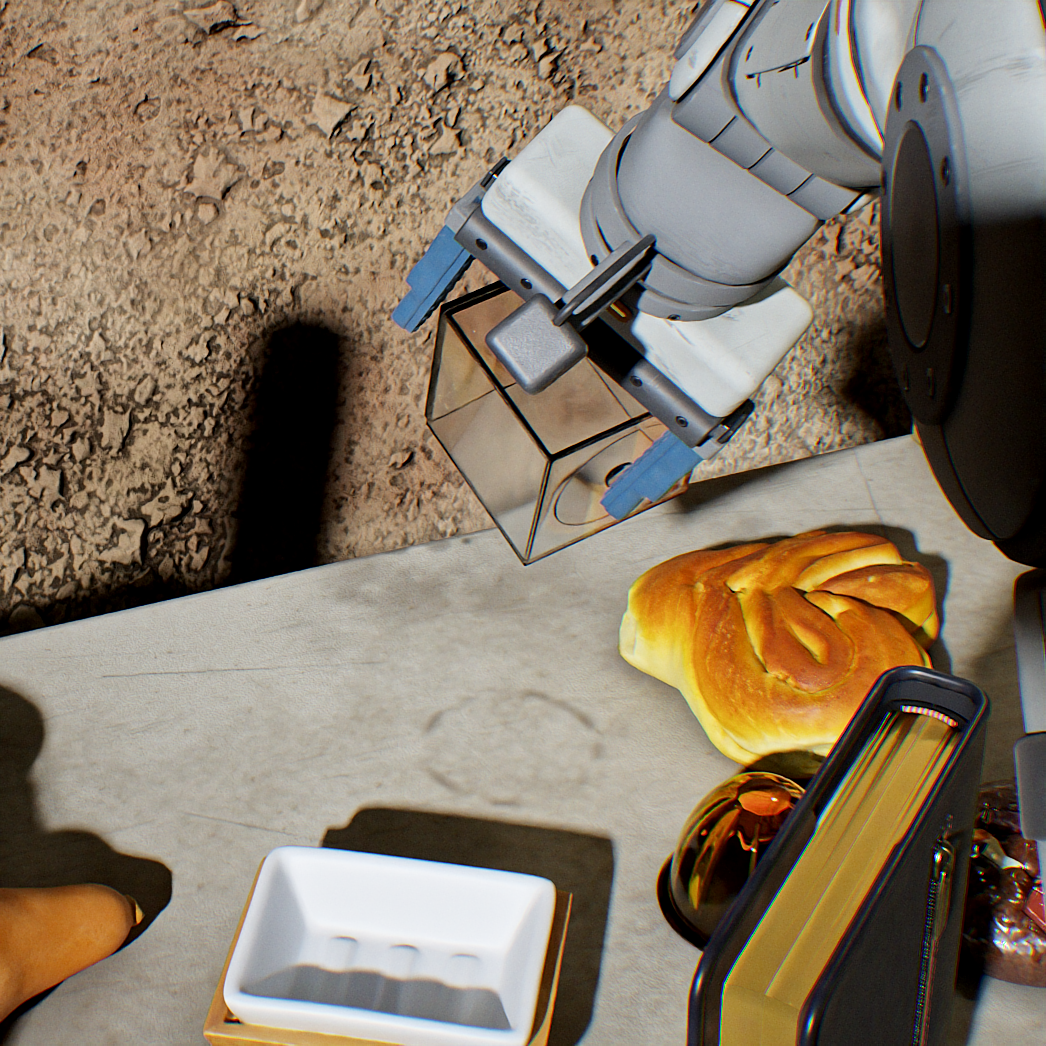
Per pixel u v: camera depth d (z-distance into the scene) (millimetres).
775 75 586
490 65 1711
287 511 1708
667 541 1169
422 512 1731
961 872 720
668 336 794
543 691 1081
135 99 1649
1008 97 318
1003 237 318
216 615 1153
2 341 1658
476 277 1731
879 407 1835
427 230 1719
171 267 1681
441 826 1012
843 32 473
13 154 1639
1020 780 357
